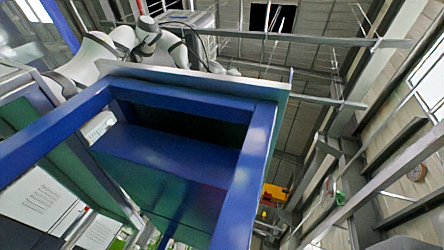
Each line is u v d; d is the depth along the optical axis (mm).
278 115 482
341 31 6204
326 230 4050
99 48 716
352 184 3904
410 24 2951
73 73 672
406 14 2890
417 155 2117
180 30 3196
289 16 6504
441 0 3211
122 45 867
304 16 6339
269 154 600
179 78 506
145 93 510
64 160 816
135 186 673
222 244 242
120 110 608
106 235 2753
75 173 913
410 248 2268
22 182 1660
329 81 6648
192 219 726
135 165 534
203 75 484
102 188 788
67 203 2083
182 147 557
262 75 8435
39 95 449
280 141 10689
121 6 4306
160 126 693
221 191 466
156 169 506
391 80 3725
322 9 6024
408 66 3537
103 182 763
